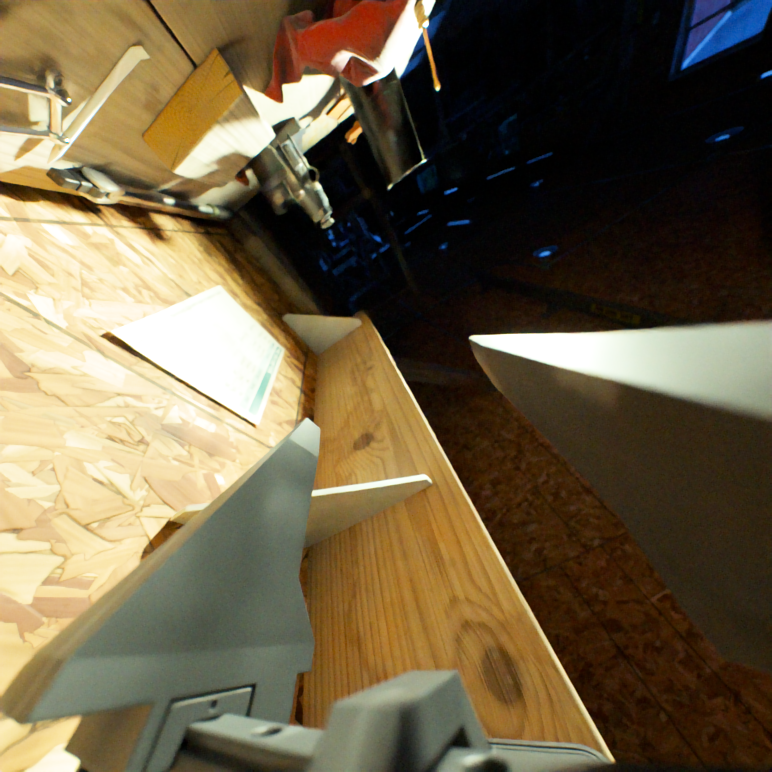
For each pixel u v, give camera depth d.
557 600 0.791
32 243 0.184
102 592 0.122
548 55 3.621
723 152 1.906
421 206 12.120
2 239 0.166
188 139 0.231
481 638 0.148
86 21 0.131
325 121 0.476
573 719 0.110
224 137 0.254
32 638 0.095
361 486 0.214
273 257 0.740
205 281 0.402
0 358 0.134
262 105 0.308
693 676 0.558
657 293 1.398
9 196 0.185
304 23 0.215
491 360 0.060
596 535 0.852
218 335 0.349
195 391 0.261
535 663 0.129
